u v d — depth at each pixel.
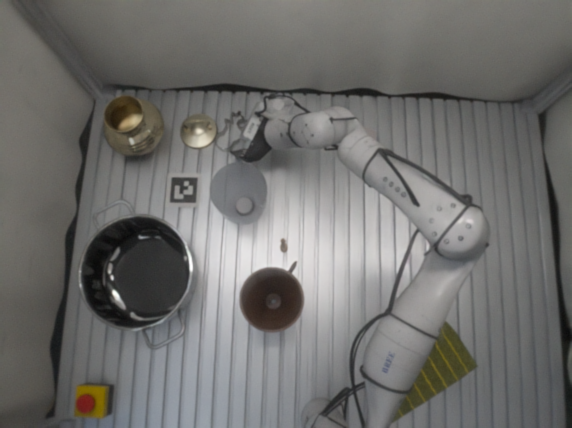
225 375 1.004
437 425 0.980
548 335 1.032
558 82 1.035
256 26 0.921
